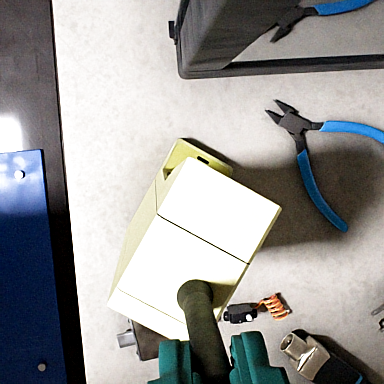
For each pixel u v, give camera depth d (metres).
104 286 0.507
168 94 0.494
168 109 0.495
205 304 0.254
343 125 0.497
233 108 0.498
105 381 0.516
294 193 0.509
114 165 0.497
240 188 0.283
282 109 0.493
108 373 0.516
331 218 0.505
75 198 0.498
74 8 0.482
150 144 0.497
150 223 0.290
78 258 0.503
